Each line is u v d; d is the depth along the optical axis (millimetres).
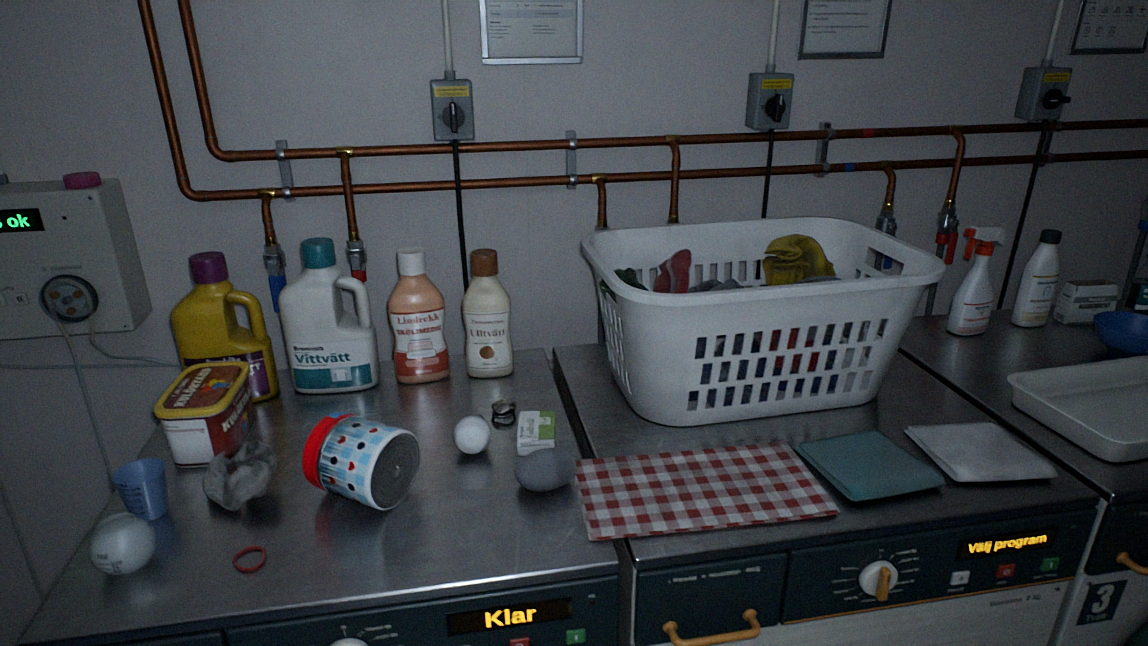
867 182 1817
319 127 1530
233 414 1136
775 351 1177
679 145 1690
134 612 851
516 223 1691
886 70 1711
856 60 1688
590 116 1625
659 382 1180
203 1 1402
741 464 1109
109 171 1488
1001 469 1070
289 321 1278
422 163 1598
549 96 1592
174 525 996
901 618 1075
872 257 1905
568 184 1636
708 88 1650
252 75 1468
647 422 1240
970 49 1730
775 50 1617
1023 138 1850
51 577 1828
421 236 1661
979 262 1517
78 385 1650
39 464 1706
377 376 1362
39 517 1759
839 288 1119
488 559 930
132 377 1666
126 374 1660
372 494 974
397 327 1323
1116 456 1110
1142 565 1119
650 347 1148
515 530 982
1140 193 1983
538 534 974
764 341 1161
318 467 999
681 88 1639
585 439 1228
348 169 1497
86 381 1650
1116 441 1090
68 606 860
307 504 1037
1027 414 1258
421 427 1229
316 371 1315
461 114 1505
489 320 1343
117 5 1378
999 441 1149
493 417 1248
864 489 1028
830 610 1028
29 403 1645
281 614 859
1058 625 1167
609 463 1113
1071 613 1146
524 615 923
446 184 1581
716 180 1741
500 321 1348
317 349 1298
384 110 1540
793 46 1648
